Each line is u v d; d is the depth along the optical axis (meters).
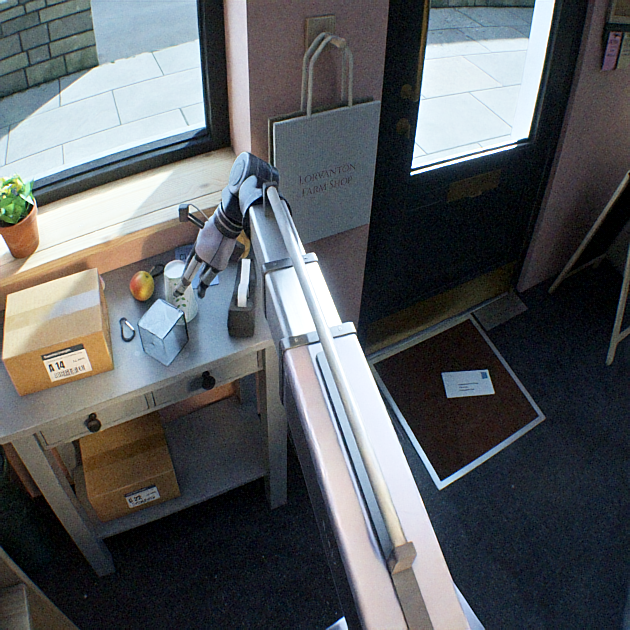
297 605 1.467
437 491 1.710
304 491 1.730
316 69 1.240
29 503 1.395
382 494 0.442
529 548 1.535
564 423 1.856
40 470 1.105
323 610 1.454
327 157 1.308
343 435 0.514
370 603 0.403
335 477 0.486
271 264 0.693
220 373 1.209
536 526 1.586
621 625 1.289
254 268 1.224
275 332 0.674
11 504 1.284
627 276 1.834
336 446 0.508
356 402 0.510
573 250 2.392
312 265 0.694
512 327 2.203
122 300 1.234
